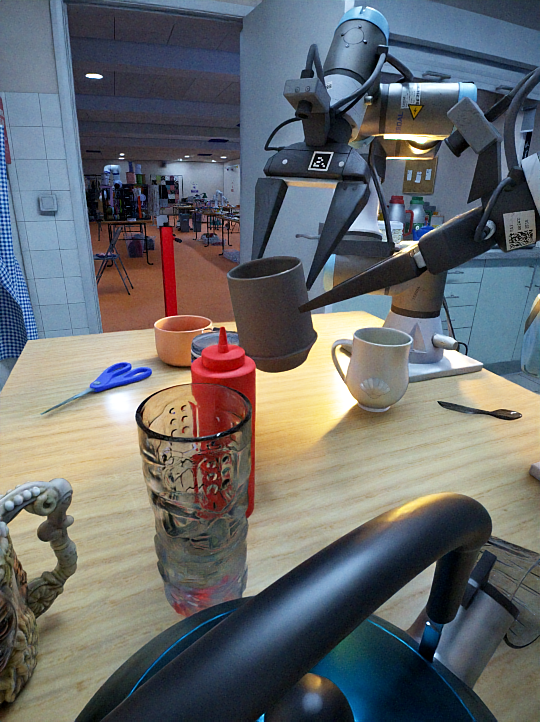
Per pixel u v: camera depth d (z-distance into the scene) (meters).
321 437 0.527
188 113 7.622
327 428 0.548
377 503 0.414
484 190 0.274
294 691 0.106
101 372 0.702
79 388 0.643
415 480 0.448
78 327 2.316
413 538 0.096
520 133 5.980
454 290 2.379
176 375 0.697
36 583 0.267
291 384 0.672
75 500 0.408
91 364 0.734
